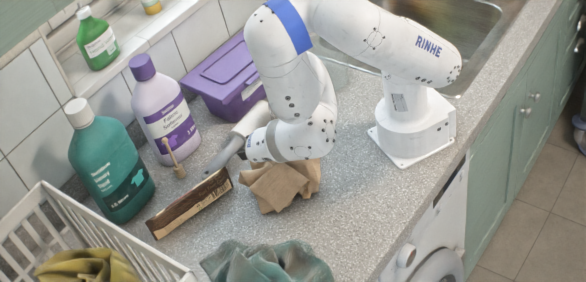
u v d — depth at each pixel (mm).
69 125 1150
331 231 1061
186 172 1233
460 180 1300
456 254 1387
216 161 1186
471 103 1220
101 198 1102
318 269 969
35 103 1067
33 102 1062
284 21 823
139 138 1303
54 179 1162
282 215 1107
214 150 1263
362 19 774
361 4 786
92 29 1129
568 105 2403
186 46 1337
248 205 1139
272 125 1028
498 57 1307
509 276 1912
